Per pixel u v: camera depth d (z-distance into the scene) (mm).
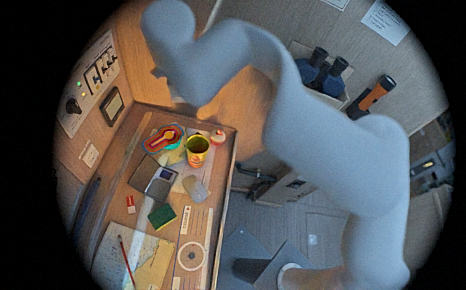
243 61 251
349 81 586
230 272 1253
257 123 814
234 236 1388
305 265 686
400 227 213
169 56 208
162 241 536
